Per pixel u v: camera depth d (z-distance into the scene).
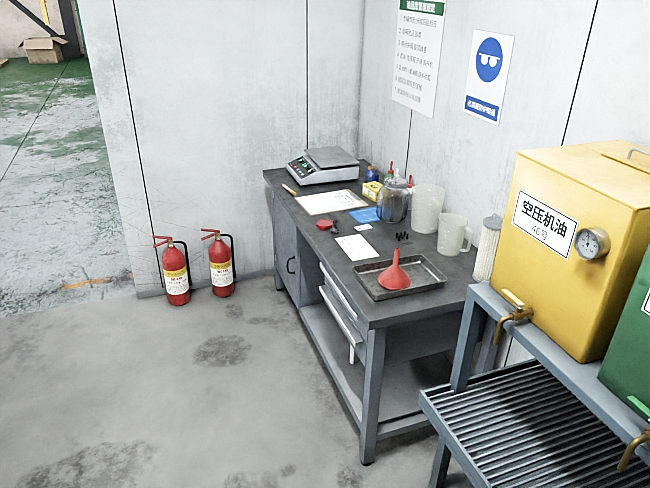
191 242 3.062
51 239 3.773
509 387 1.622
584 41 1.439
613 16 1.337
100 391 2.425
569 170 1.112
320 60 2.809
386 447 2.171
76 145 5.782
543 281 1.209
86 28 2.339
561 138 1.581
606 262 1.024
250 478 2.025
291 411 2.341
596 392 1.063
